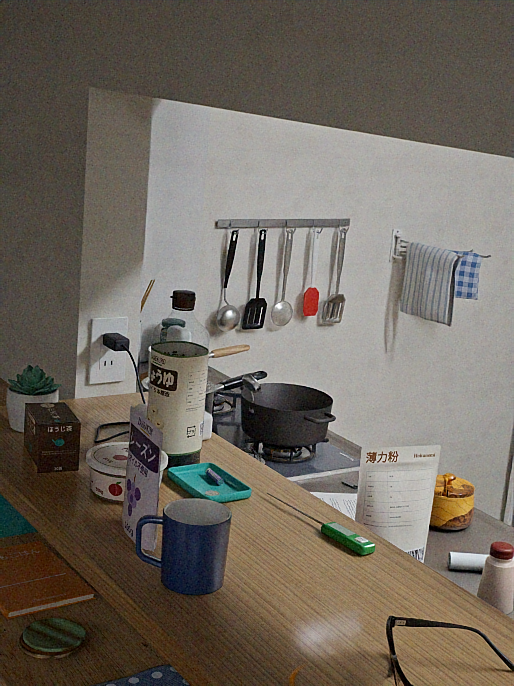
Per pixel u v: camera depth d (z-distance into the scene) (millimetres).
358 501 1910
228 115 3064
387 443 3704
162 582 1337
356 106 1287
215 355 2968
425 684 1174
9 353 2259
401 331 3610
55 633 1648
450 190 3569
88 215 1927
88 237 1938
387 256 3498
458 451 3897
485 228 3695
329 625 1278
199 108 3007
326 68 1329
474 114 1132
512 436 4029
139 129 1938
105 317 1993
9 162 2190
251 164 3144
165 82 1654
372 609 1324
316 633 1258
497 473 4036
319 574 1402
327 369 3484
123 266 1989
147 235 3020
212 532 1301
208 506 1368
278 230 3251
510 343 3900
